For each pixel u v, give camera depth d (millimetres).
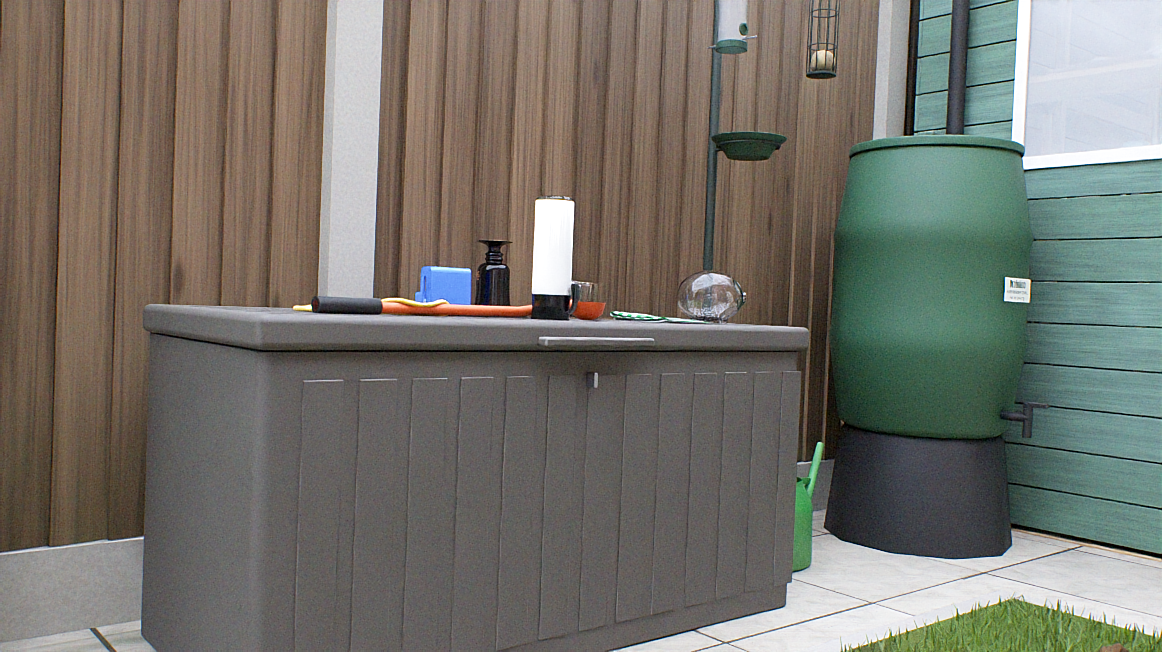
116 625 1781
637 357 1756
